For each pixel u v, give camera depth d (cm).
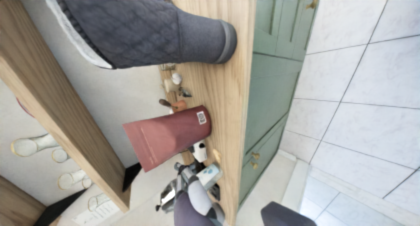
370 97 47.3
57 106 25.2
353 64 48.5
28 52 22.4
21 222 29.8
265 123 42.4
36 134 31.8
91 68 35.7
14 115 28.4
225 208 45.3
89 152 30.6
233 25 15.9
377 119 47.4
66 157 37.5
